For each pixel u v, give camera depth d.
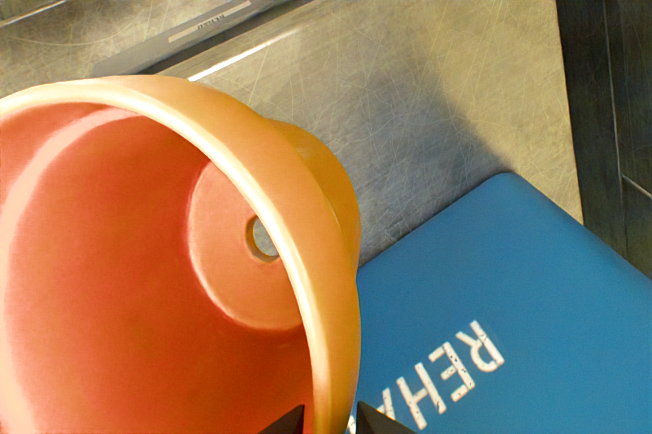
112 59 0.914
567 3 0.837
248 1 0.950
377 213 0.560
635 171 0.827
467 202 0.590
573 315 0.451
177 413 0.240
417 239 0.569
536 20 0.591
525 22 0.585
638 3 0.704
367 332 0.496
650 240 0.852
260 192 0.156
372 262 0.562
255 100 0.475
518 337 0.449
